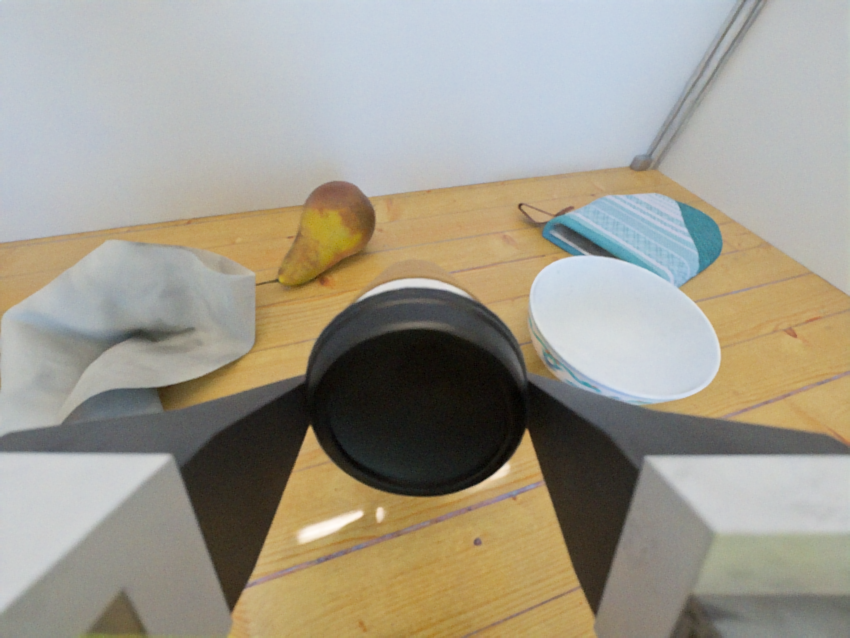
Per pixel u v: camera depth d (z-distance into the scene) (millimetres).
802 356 258
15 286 274
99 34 223
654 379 208
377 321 69
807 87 304
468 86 320
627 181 437
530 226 360
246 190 338
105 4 213
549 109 363
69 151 269
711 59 361
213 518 50
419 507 180
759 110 341
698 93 380
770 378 243
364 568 162
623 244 297
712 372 174
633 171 457
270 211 360
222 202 341
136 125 269
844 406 230
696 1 316
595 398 70
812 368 251
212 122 283
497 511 181
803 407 229
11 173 269
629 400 171
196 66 251
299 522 174
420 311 69
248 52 253
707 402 229
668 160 445
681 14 322
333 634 146
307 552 165
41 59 224
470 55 299
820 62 292
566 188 418
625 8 304
